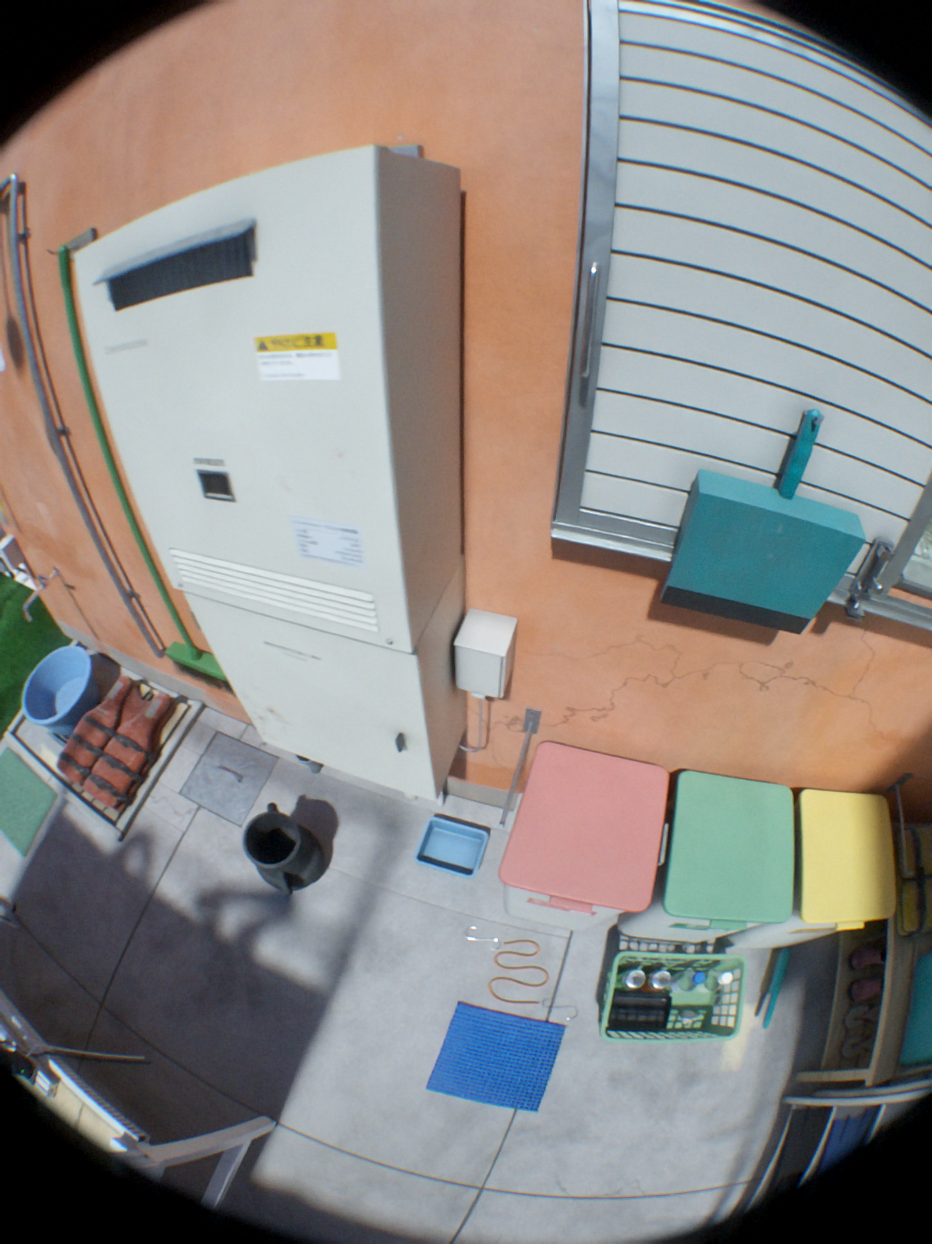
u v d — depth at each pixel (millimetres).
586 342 482
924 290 301
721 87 238
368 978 1085
